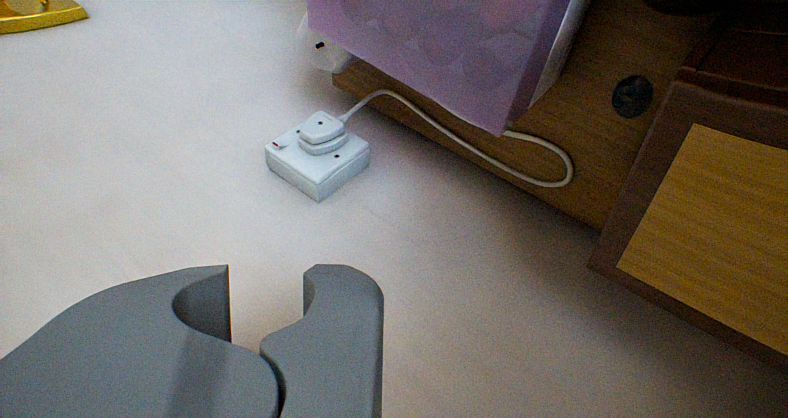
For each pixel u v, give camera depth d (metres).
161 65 0.673
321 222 0.470
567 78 0.383
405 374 0.363
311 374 0.077
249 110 0.601
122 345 0.084
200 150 0.542
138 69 0.663
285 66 0.681
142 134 0.559
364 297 0.110
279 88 0.640
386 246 0.451
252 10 0.810
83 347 0.083
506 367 0.370
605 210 0.433
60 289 0.404
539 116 0.424
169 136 0.558
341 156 0.490
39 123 0.567
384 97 0.560
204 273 0.138
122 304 0.102
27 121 0.569
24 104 0.593
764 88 0.208
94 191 0.489
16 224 0.455
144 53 0.696
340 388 0.073
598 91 0.371
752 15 0.262
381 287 0.418
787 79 0.209
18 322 0.384
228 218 0.470
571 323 0.399
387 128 0.585
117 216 0.466
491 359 0.374
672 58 0.318
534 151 0.451
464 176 0.527
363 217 0.477
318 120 0.493
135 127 0.568
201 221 0.466
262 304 0.402
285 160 0.483
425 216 0.481
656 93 0.339
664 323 0.401
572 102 0.392
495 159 0.491
